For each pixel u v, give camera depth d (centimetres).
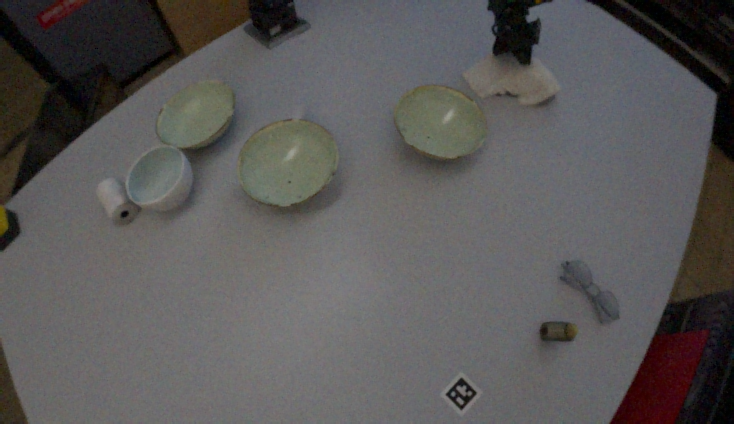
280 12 62.3
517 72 58.2
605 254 47.0
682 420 39.8
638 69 69.6
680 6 103.5
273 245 47.5
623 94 64.4
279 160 51.9
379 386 39.2
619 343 40.6
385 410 37.8
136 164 45.6
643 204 51.3
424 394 38.7
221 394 38.0
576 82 65.0
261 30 68.4
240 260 46.3
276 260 46.5
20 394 34.4
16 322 39.6
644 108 62.8
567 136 57.6
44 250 45.7
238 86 62.1
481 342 41.6
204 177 52.5
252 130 56.9
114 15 128.6
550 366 39.8
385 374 39.9
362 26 71.0
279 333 42.0
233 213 49.6
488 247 47.6
